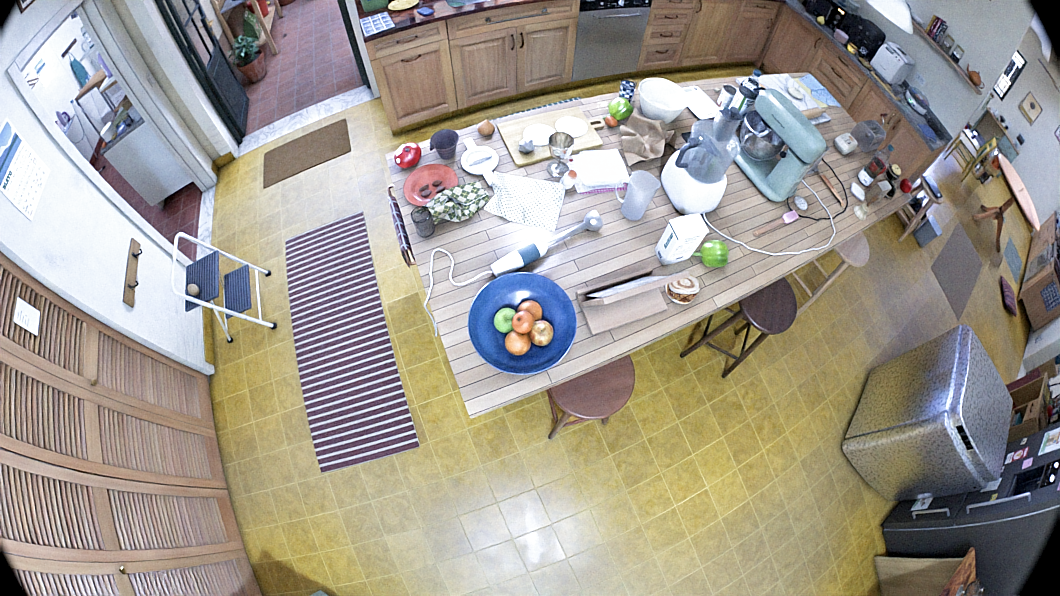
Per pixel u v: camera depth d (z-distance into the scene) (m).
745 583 1.549
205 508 1.440
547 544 1.703
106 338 1.150
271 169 2.654
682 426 1.943
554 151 1.334
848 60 2.261
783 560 1.581
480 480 1.837
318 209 2.490
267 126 2.885
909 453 1.285
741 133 1.437
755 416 1.949
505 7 2.100
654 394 2.017
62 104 2.128
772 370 2.057
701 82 1.754
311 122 2.868
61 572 0.349
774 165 1.481
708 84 1.751
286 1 3.986
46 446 0.578
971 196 2.899
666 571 1.621
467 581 1.614
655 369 2.073
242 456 1.810
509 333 1.141
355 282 2.262
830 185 1.497
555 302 1.208
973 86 1.297
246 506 1.689
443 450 1.895
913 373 1.489
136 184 2.181
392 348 2.108
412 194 1.403
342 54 3.296
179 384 1.659
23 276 0.634
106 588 0.534
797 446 1.861
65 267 0.896
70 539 0.495
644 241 1.347
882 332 2.139
